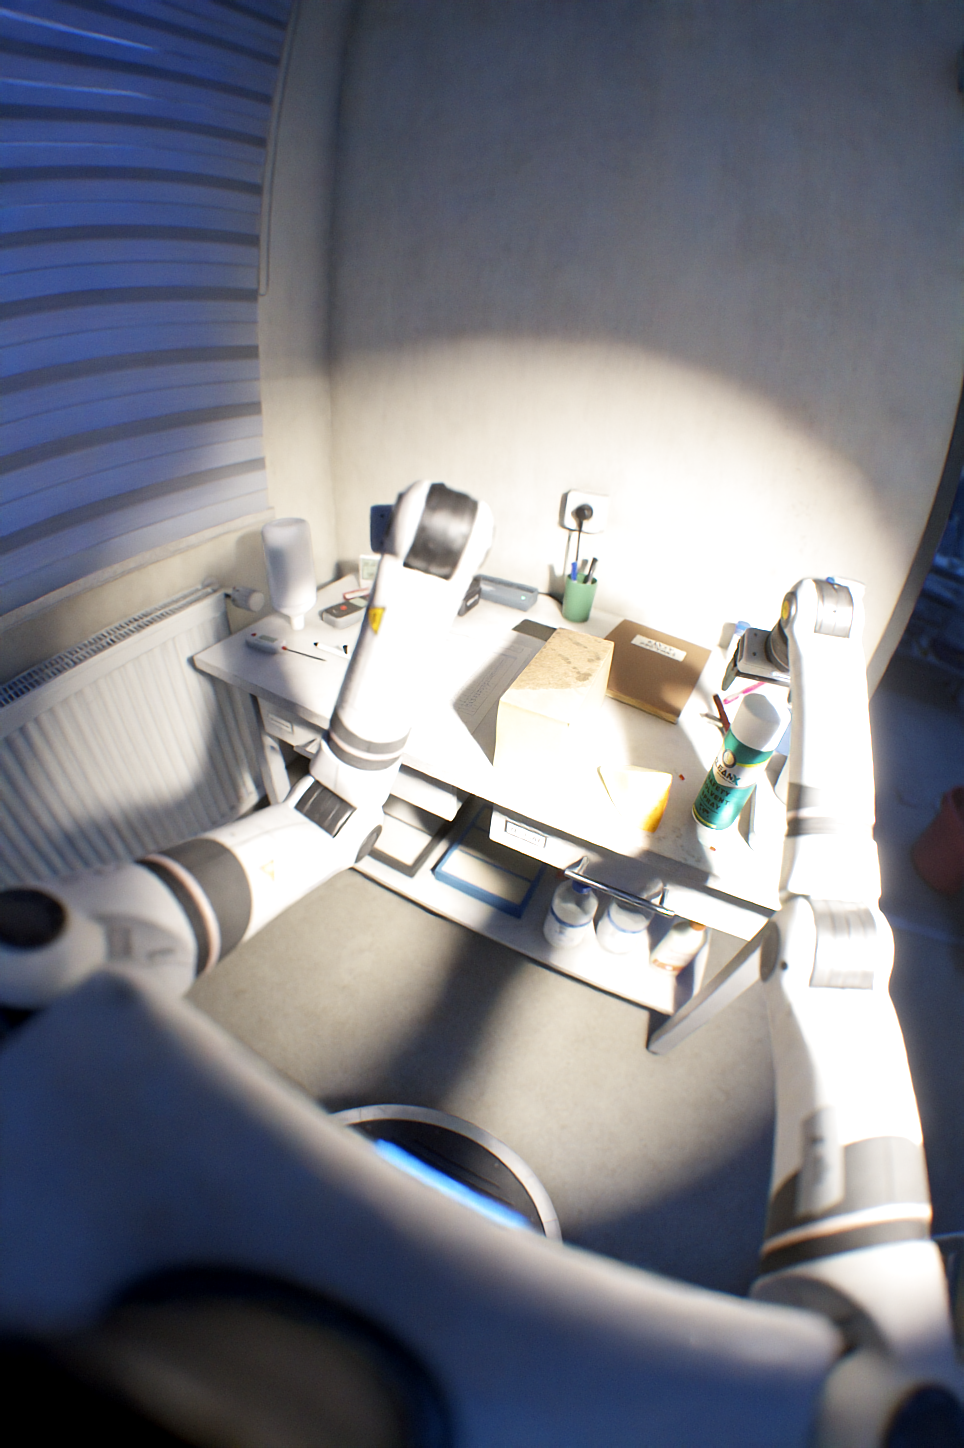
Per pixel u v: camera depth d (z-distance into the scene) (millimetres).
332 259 938
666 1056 950
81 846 800
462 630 1000
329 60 506
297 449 1152
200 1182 79
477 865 1168
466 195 738
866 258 487
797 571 877
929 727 2145
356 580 1195
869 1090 161
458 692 819
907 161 297
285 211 759
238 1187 81
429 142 675
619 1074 920
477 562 355
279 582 872
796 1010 243
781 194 491
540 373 916
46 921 174
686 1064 929
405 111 629
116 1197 67
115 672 794
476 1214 90
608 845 597
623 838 583
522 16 369
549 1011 1053
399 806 1311
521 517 1117
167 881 263
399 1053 950
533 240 754
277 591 885
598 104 504
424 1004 1054
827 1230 102
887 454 671
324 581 1442
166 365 834
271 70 439
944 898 1247
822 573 851
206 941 266
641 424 882
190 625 924
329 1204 82
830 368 648
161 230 631
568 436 965
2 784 619
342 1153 97
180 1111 95
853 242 481
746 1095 846
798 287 592
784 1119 188
